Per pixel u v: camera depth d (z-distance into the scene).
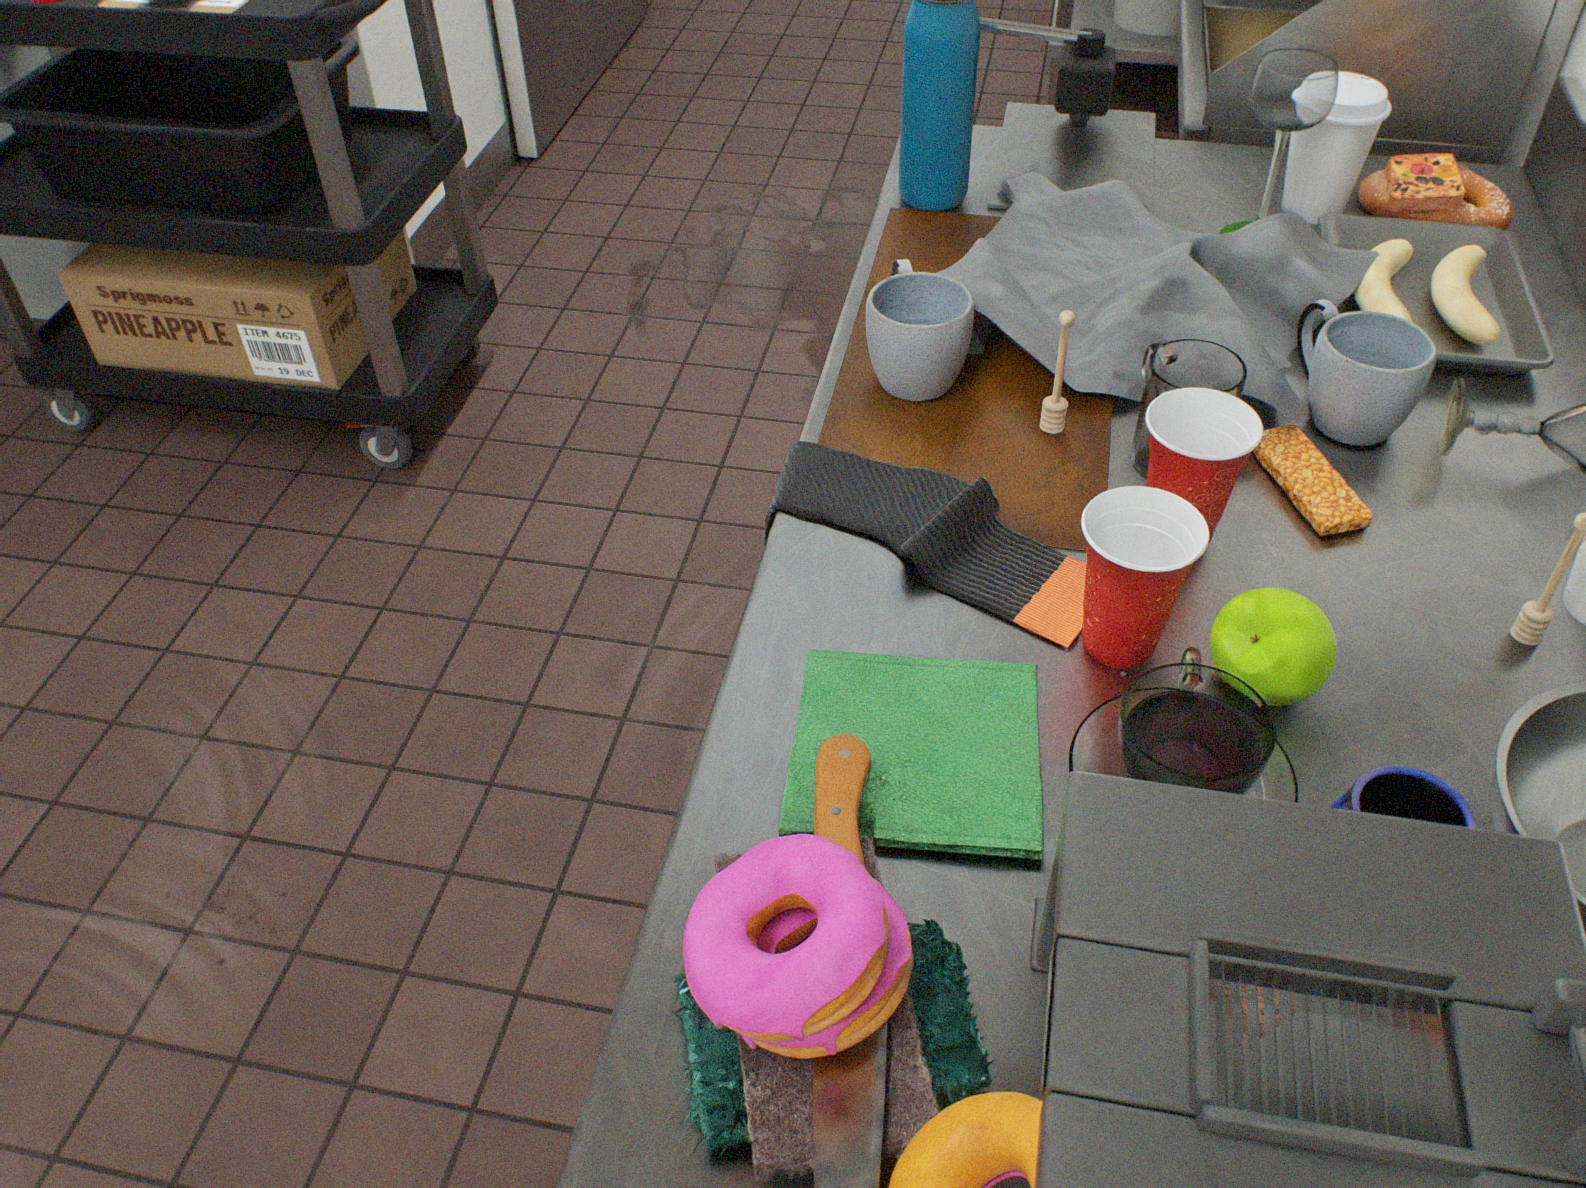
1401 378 1.002
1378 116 1.240
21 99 2.197
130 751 2.022
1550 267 1.261
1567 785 0.807
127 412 2.661
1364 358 1.085
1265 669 0.828
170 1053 1.663
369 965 1.749
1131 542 0.888
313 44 1.903
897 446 1.076
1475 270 1.223
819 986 0.595
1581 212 1.239
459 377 2.725
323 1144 1.576
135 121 2.085
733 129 3.535
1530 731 0.797
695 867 0.789
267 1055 1.659
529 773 1.977
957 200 1.355
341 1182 1.543
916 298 1.130
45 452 2.571
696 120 3.580
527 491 2.454
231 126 2.062
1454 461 1.051
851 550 0.989
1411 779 0.760
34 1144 1.580
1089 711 0.871
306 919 1.802
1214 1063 0.694
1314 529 0.996
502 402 2.658
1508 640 0.909
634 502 2.425
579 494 2.445
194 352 2.411
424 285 2.666
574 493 2.447
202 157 2.131
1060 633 0.915
